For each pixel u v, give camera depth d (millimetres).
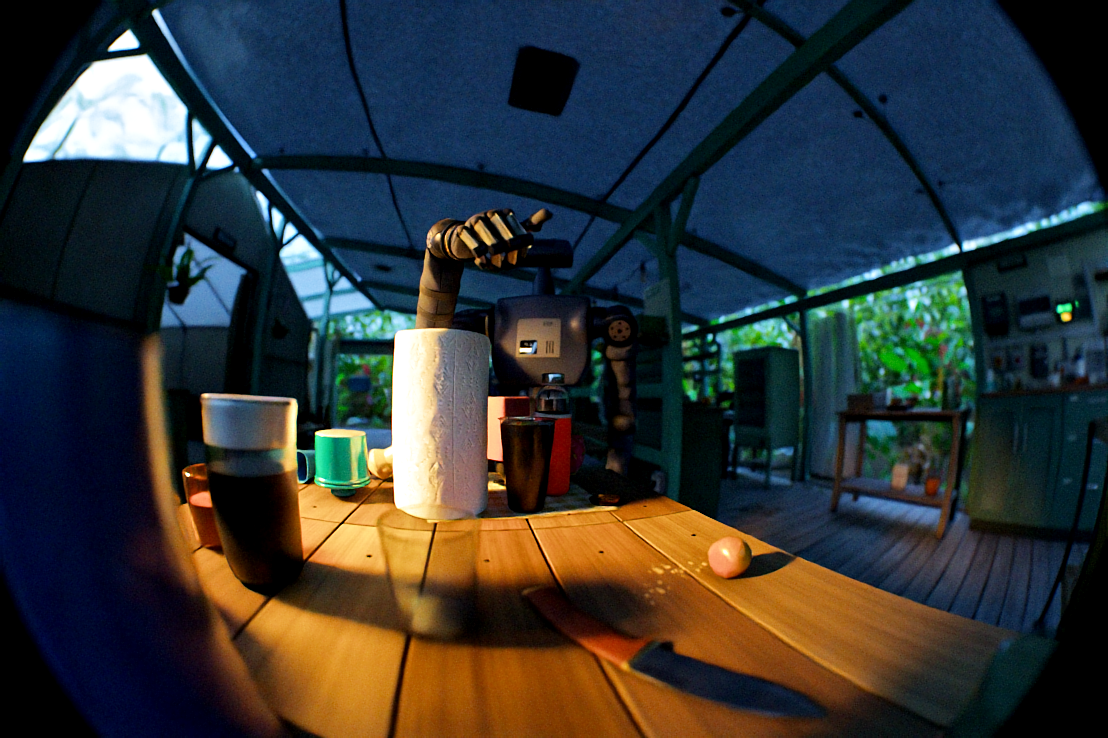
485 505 501
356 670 133
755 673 129
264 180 2114
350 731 82
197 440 3092
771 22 595
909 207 1207
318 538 313
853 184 1320
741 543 264
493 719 115
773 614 188
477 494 479
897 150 826
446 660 164
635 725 113
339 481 455
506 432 503
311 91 1256
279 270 3015
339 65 1086
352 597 217
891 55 416
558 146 1843
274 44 801
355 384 6739
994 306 815
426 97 1445
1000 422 675
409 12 843
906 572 791
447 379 459
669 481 1775
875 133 899
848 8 326
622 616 226
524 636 201
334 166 1997
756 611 199
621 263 3368
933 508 1242
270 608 163
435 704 121
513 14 909
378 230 3340
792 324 3069
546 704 130
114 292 808
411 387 454
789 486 2680
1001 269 714
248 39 675
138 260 977
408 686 132
